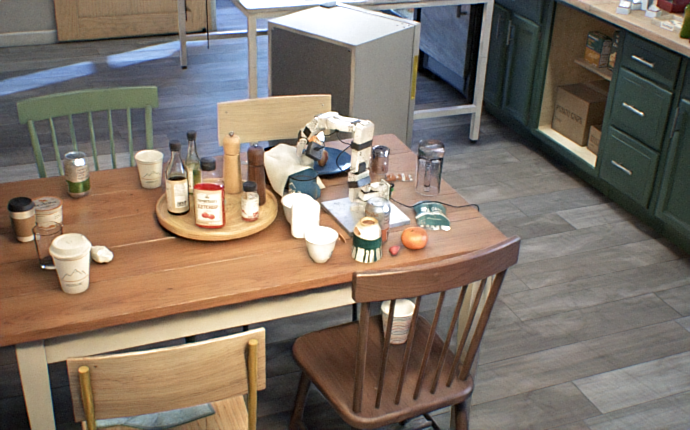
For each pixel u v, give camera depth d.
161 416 2.116
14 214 2.224
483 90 5.066
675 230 3.776
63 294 2.070
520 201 4.219
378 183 2.452
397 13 5.856
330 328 2.479
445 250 2.317
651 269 3.708
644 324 3.348
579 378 3.045
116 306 2.035
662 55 3.667
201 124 4.907
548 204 4.202
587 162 4.309
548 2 4.385
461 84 5.278
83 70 5.613
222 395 1.882
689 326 3.347
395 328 2.392
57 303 2.037
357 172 2.414
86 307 2.027
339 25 3.710
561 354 3.162
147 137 2.893
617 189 4.099
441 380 2.294
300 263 2.232
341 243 2.329
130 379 1.787
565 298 3.486
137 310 2.024
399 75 3.791
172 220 2.349
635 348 3.211
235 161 2.453
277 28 3.714
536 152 4.740
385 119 3.817
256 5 4.033
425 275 1.930
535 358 3.135
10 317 1.981
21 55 5.825
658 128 3.754
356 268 2.221
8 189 2.529
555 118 4.622
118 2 6.096
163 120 4.936
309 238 2.247
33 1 5.913
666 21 3.770
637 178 3.925
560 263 3.723
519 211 4.128
